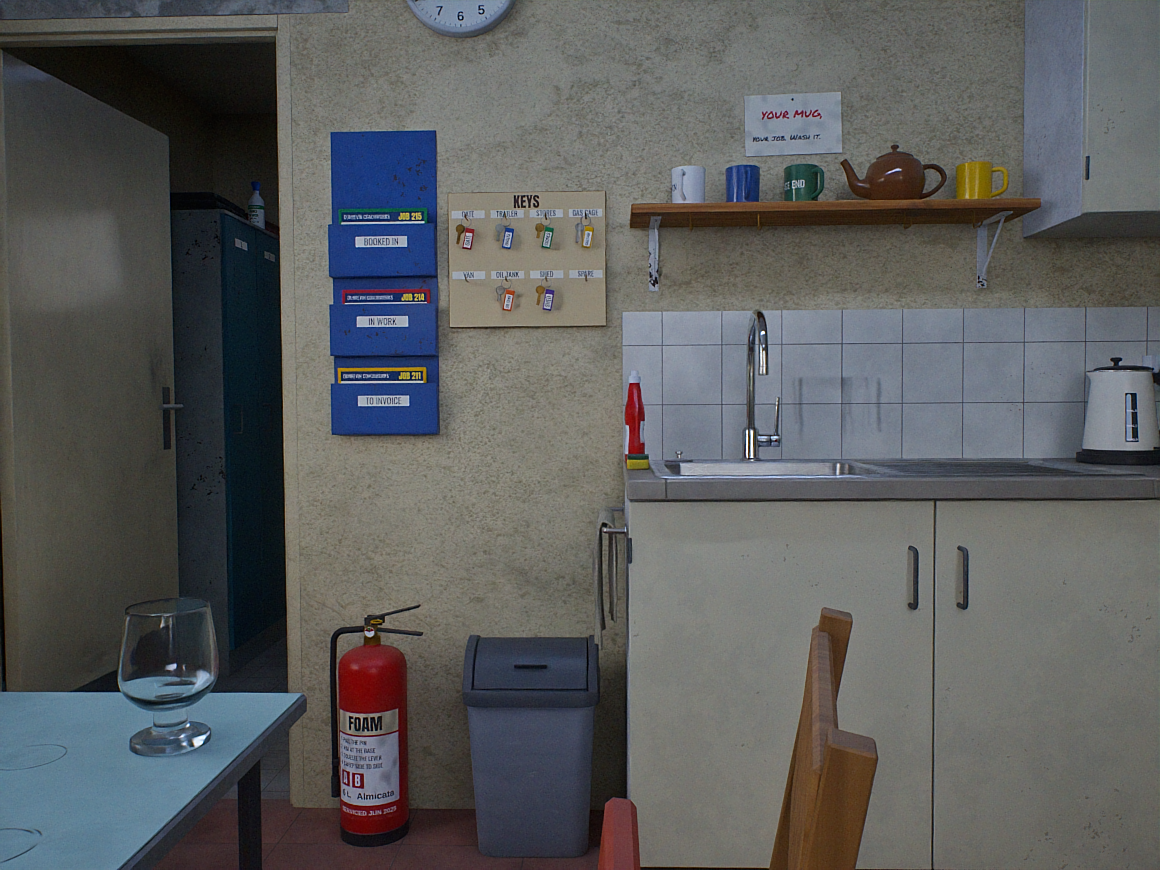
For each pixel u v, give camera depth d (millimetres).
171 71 3915
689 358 2360
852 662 1809
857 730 1814
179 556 3621
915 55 2332
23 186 2593
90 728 959
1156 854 1804
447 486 2411
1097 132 2021
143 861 698
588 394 2390
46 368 2685
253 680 3584
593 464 2397
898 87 2336
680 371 2362
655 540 1813
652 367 2364
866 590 1803
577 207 2357
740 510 1805
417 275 2358
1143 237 2330
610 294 2379
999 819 1811
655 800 1832
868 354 2345
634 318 2361
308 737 2448
